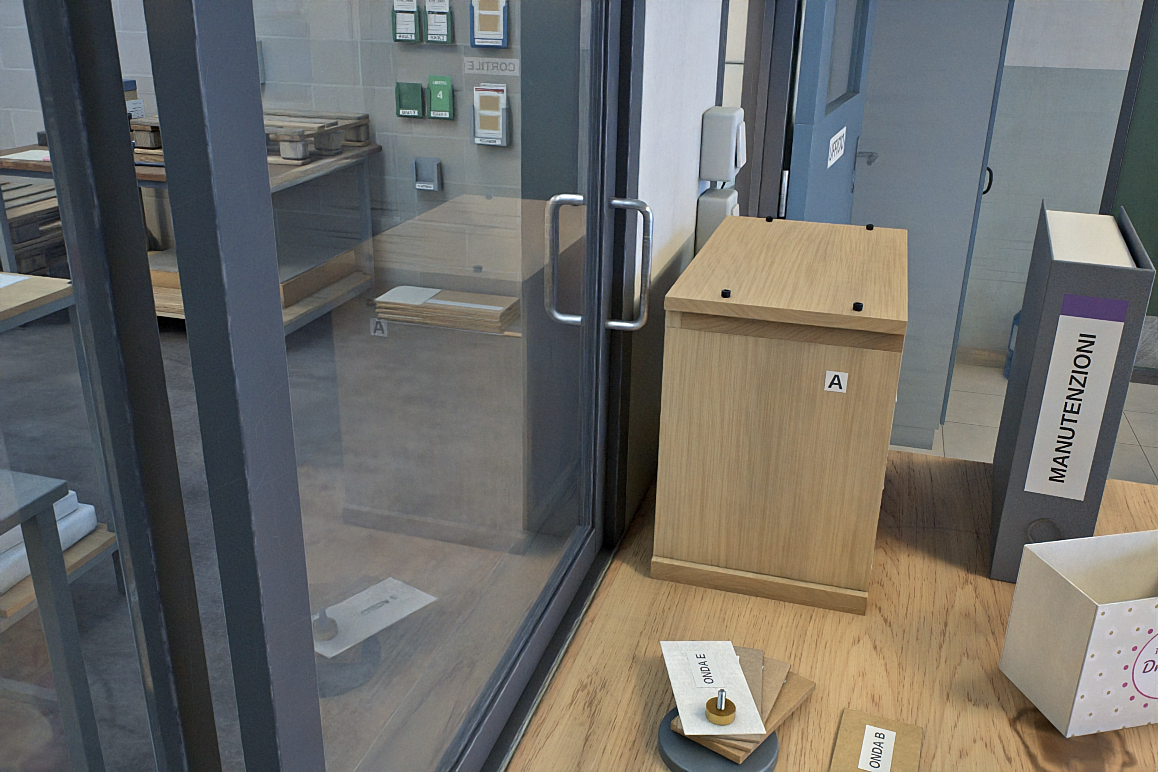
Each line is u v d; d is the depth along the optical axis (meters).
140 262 0.400
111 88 0.373
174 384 3.910
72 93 0.359
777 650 0.876
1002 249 4.074
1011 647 0.839
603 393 0.940
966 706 0.813
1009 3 2.953
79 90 0.359
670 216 1.086
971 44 3.007
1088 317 0.873
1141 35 3.765
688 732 0.735
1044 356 0.897
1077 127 3.843
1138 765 0.755
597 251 0.874
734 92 2.283
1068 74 3.789
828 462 0.892
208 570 2.708
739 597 0.950
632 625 0.906
